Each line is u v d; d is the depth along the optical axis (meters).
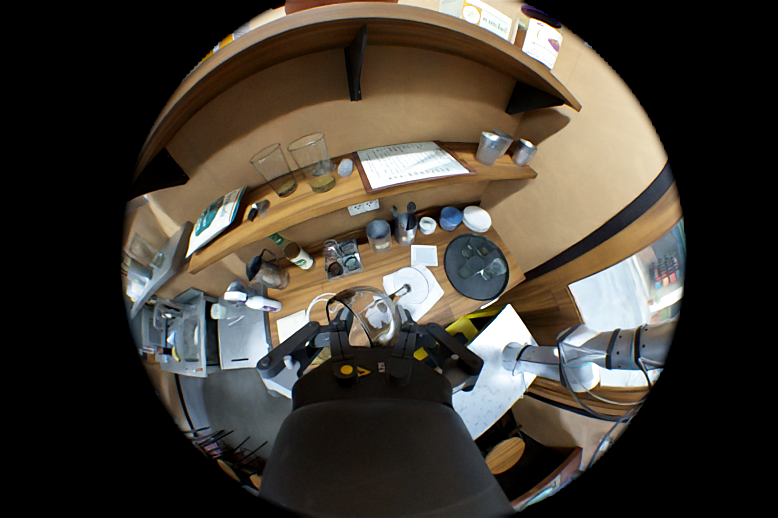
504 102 0.303
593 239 0.283
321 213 0.276
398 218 0.635
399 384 0.056
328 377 0.056
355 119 0.285
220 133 0.134
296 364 0.064
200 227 0.173
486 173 0.343
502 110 0.333
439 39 0.091
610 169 0.160
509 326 0.613
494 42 0.063
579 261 0.377
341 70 0.166
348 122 0.285
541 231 0.503
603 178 0.194
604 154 0.158
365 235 0.702
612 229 0.208
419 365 0.072
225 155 0.182
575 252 0.362
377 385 0.057
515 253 0.687
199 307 0.423
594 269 0.315
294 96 0.174
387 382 0.058
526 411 0.649
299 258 0.503
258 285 0.652
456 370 0.074
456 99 0.292
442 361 0.091
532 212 0.519
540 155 0.378
